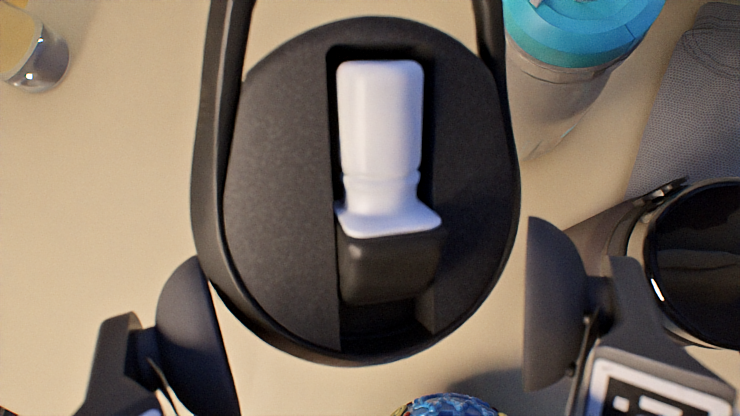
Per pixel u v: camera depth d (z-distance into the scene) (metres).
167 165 0.422
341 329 0.115
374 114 0.086
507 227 0.109
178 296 0.099
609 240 0.208
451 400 0.298
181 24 0.441
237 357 0.388
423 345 0.107
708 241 0.168
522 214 0.377
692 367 0.073
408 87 0.086
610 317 0.101
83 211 0.425
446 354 0.368
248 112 0.088
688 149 0.353
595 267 0.220
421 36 0.089
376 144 0.088
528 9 0.207
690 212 0.171
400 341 0.110
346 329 0.115
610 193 0.371
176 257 0.408
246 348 0.389
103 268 0.415
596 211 0.370
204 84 0.093
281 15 0.430
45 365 0.408
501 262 0.110
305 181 0.092
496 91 0.100
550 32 0.205
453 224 0.102
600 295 0.103
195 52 0.435
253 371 0.385
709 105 0.354
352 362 0.105
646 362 0.076
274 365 0.384
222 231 0.093
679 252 0.169
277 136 0.089
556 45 0.206
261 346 0.387
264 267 0.095
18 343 0.414
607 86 0.383
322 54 0.086
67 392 0.402
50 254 0.423
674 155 0.356
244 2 0.083
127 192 0.423
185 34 0.439
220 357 0.094
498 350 0.364
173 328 0.097
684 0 0.386
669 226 0.171
